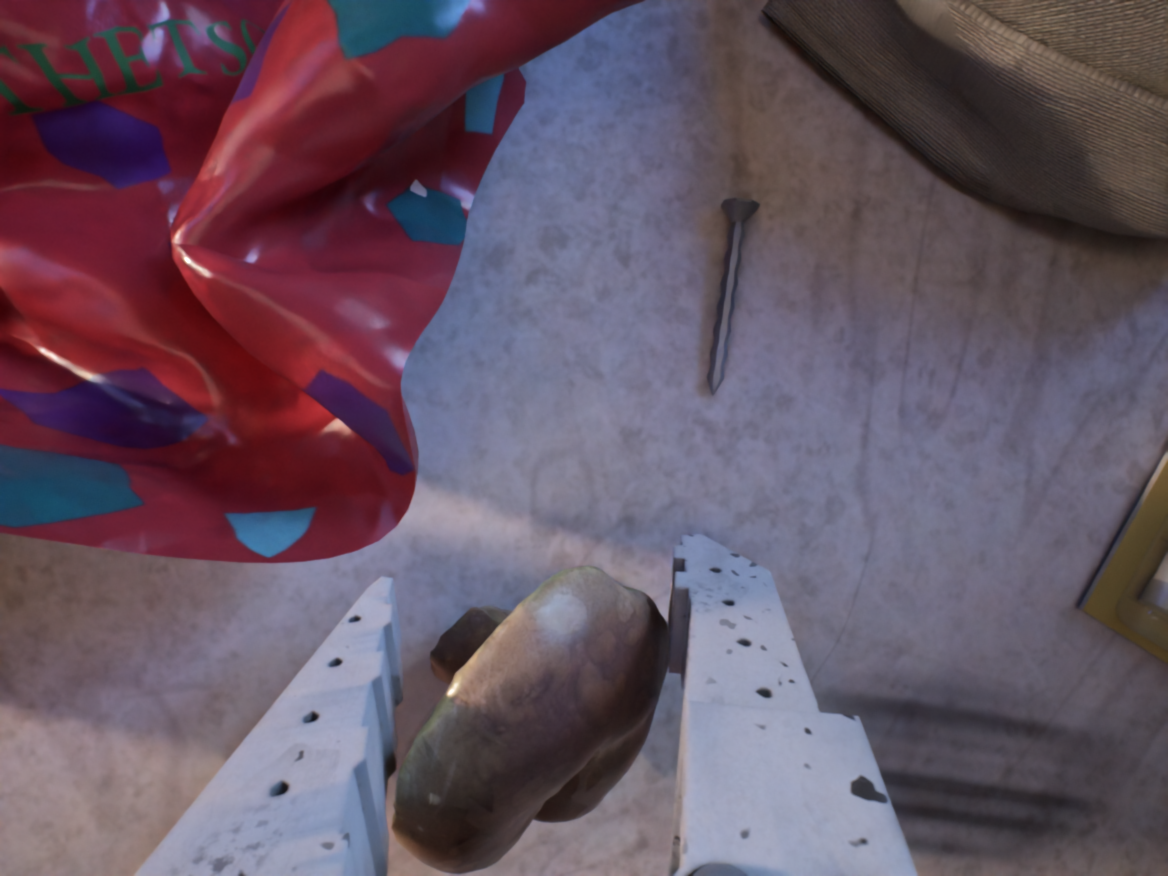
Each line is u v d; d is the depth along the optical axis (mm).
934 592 133
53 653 116
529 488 124
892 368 130
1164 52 90
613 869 128
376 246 90
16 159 94
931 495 132
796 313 128
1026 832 137
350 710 73
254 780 63
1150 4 86
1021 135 111
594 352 124
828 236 128
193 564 118
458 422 122
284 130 71
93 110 93
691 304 125
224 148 73
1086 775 138
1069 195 113
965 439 132
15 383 99
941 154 125
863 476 130
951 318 131
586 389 124
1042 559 135
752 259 126
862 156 128
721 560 106
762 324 127
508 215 121
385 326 74
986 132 118
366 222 92
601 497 125
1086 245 134
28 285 95
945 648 134
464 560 123
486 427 122
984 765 136
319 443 98
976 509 133
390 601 98
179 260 73
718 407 127
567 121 122
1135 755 139
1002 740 136
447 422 122
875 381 130
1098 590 134
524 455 123
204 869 54
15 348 107
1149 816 140
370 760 69
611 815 128
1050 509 135
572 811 106
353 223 91
